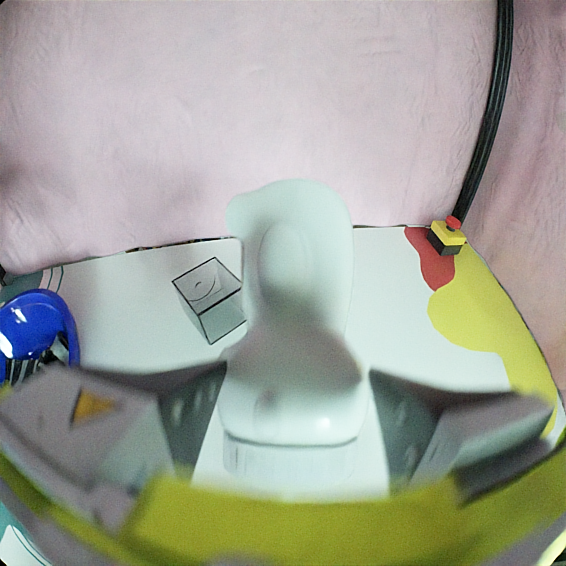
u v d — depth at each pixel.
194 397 0.068
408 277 0.470
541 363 0.317
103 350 0.335
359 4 0.211
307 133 0.400
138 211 0.439
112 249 0.480
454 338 0.374
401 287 0.452
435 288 0.453
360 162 0.458
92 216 0.408
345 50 0.285
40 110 0.212
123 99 0.274
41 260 0.440
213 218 0.496
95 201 0.391
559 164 0.232
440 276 0.477
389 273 0.476
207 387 0.081
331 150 0.429
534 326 0.362
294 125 0.382
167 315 0.392
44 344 0.315
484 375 0.321
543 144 0.256
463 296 0.440
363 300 0.428
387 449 0.068
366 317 0.404
